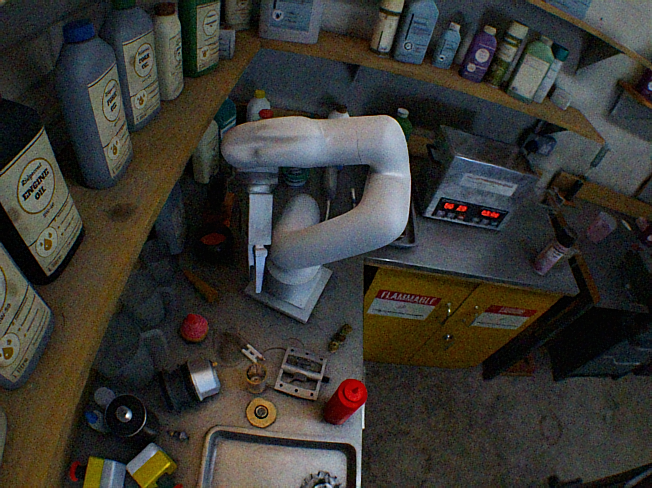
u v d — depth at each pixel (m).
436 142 1.102
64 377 0.287
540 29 0.987
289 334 0.824
